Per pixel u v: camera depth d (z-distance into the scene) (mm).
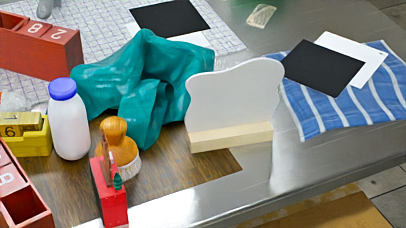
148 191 979
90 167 923
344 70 1228
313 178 1006
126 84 1083
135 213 945
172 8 1399
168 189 983
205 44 1290
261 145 1064
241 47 1285
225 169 1018
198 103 984
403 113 1131
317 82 1196
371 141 1075
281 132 1091
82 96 1111
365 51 1282
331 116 1123
